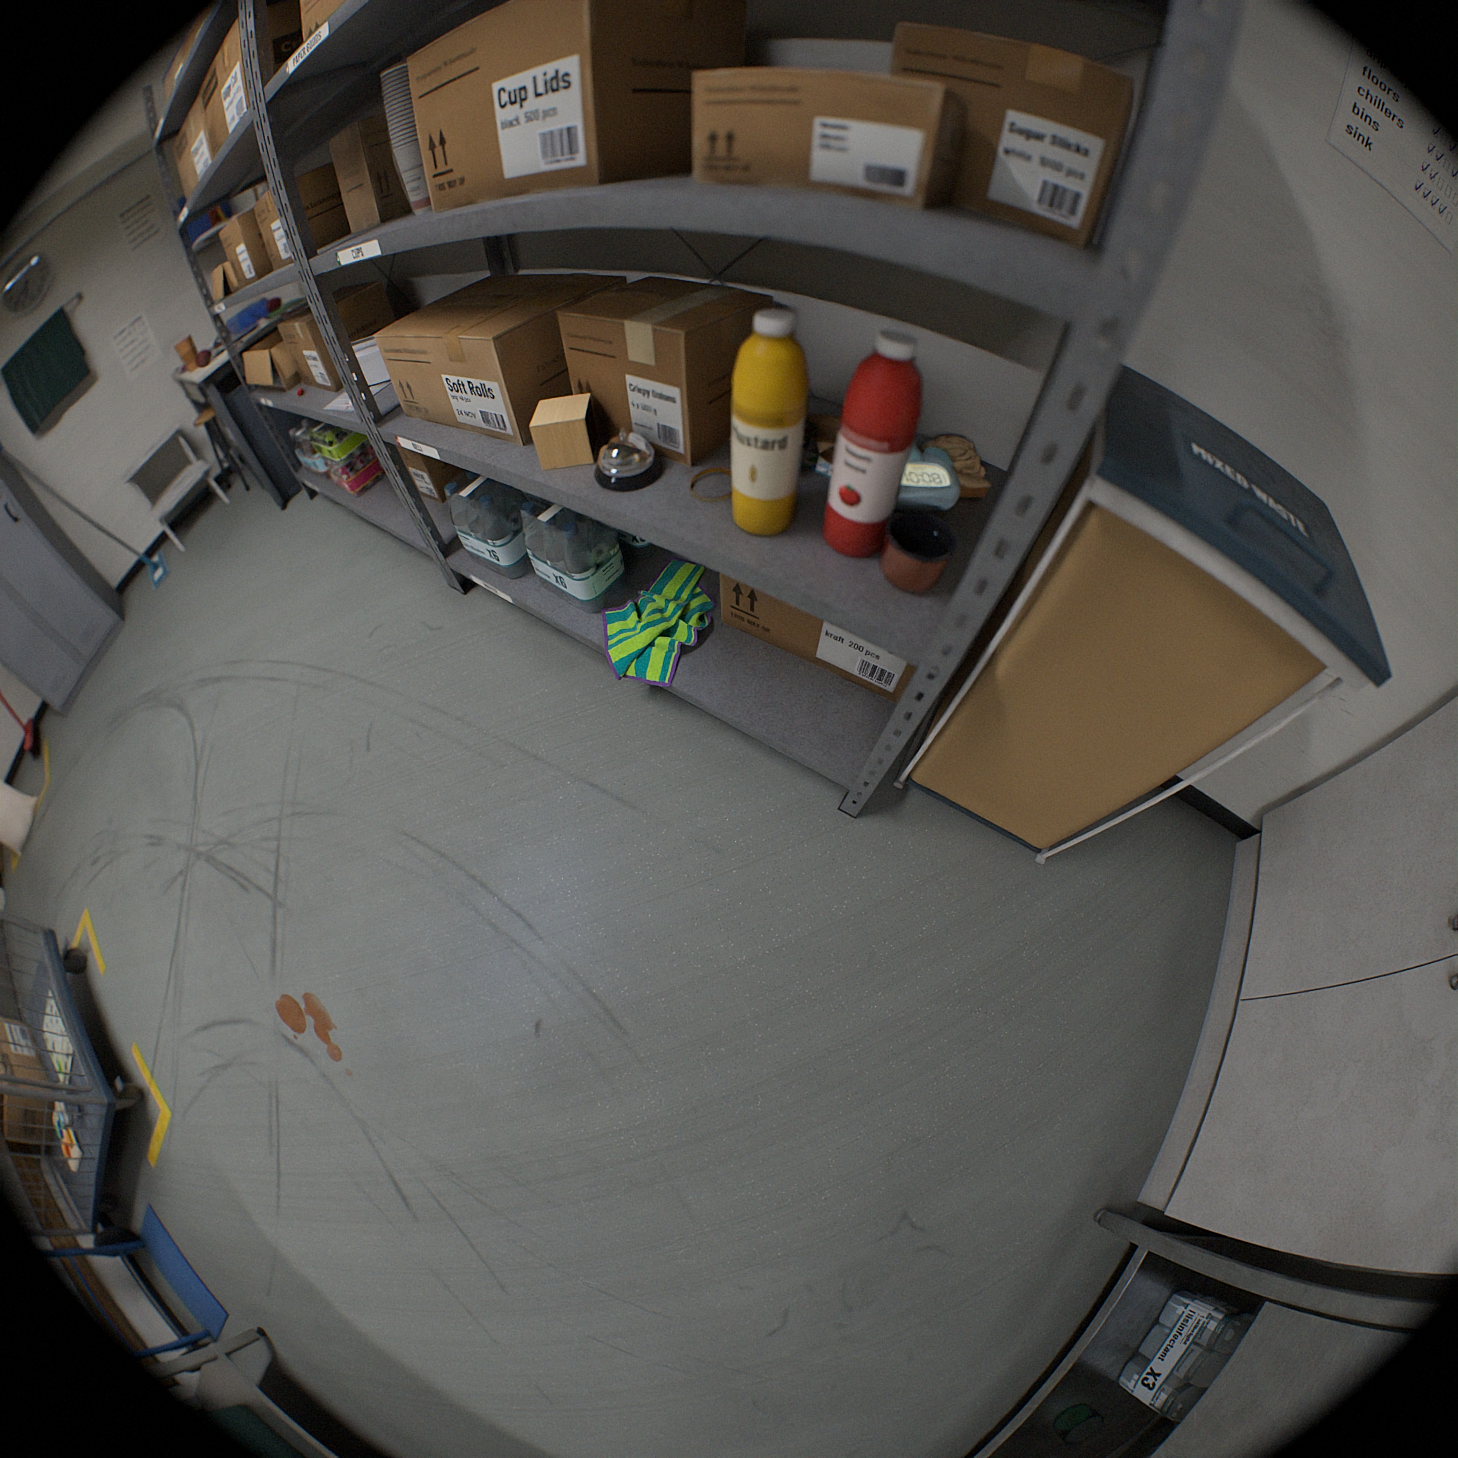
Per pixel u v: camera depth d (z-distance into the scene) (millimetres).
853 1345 490
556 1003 823
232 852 868
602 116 262
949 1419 341
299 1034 703
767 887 953
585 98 238
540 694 1130
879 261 578
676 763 1066
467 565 1136
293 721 1057
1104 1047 791
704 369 581
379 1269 464
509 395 637
